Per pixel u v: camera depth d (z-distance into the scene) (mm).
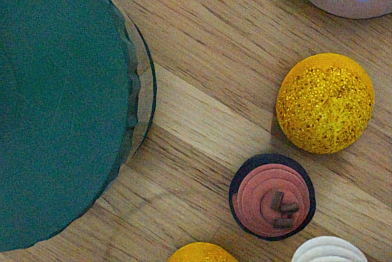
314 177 282
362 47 267
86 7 165
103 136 173
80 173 176
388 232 284
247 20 270
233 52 274
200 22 272
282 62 272
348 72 241
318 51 270
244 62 274
